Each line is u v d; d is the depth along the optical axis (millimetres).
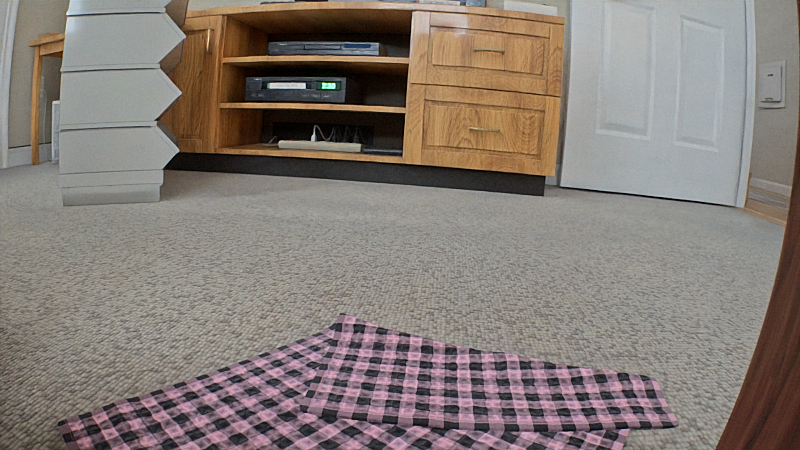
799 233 77
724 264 814
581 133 1761
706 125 1713
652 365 418
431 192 1469
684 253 891
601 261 800
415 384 374
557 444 298
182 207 1011
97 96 916
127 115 967
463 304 573
